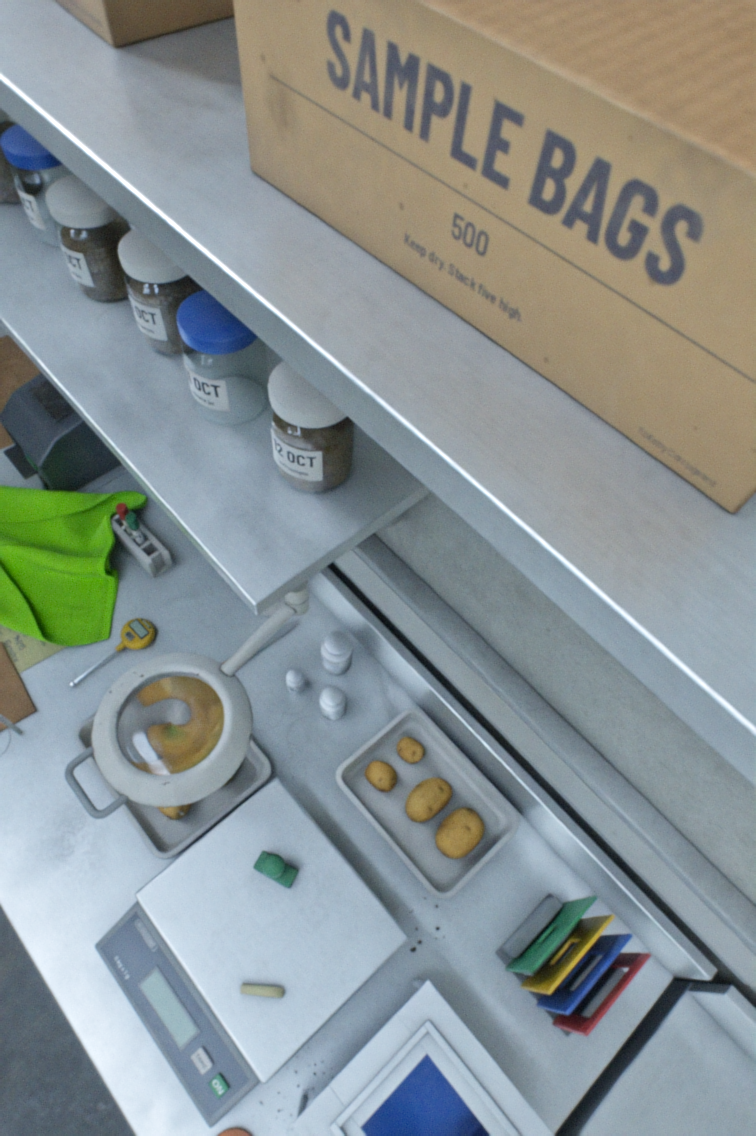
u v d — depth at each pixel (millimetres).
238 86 332
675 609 199
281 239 273
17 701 1046
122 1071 832
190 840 941
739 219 162
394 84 212
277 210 283
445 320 255
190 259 280
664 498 220
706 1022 896
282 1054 772
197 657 792
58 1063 1558
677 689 198
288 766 1029
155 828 971
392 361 242
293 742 1047
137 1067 835
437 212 231
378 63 211
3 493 1217
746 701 187
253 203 284
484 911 947
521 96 184
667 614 198
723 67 177
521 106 186
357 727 1065
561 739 783
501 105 190
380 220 254
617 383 219
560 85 174
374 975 900
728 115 165
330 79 230
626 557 207
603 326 210
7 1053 1561
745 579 206
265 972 811
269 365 711
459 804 1014
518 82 182
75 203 659
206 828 950
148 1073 833
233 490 630
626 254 190
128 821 976
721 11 195
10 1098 1521
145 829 954
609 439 231
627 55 177
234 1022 784
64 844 955
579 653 691
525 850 990
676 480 224
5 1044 1569
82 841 959
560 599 218
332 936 835
